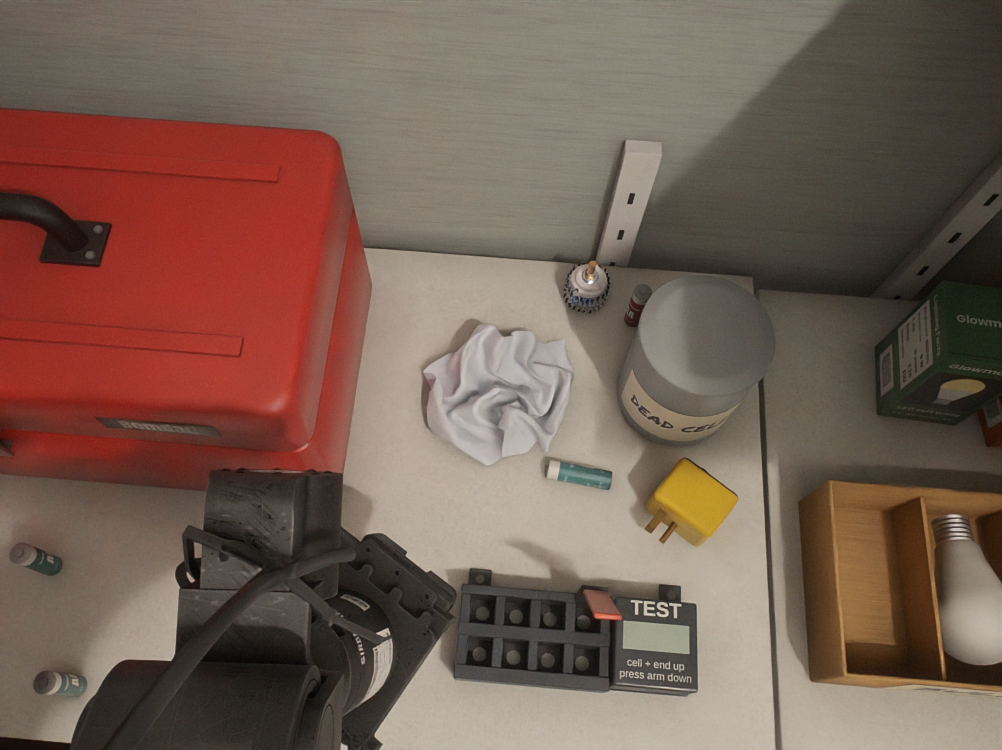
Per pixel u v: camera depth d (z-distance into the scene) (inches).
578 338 27.46
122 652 23.53
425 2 19.53
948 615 23.05
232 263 19.88
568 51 20.55
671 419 23.86
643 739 22.75
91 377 18.70
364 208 27.53
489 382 26.77
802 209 25.63
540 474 25.64
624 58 20.61
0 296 19.49
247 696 10.86
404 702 23.07
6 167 20.91
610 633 23.05
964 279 28.48
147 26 20.93
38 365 18.81
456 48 20.76
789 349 28.23
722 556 24.70
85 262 19.72
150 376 18.72
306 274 19.79
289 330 19.20
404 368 27.00
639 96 21.77
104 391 18.58
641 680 21.93
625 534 24.94
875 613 24.75
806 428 27.13
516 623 23.76
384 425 26.23
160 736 10.39
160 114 24.01
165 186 20.72
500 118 22.98
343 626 13.16
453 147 24.28
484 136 23.73
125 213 20.40
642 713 23.01
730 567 24.58
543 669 23.29
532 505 25.26
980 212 24.28
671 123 22.60
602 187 25.44
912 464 26.67
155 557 24.57
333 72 21.88
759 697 23.19
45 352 18.94
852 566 25.28
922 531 23.98
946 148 22.61
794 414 27.31
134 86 23.01
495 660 22.42
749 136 22.82
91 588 24.21
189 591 12.81
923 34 19.19
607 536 24.91
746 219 26.35
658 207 26.15
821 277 29.12
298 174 20.89
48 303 19.42
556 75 21.32
